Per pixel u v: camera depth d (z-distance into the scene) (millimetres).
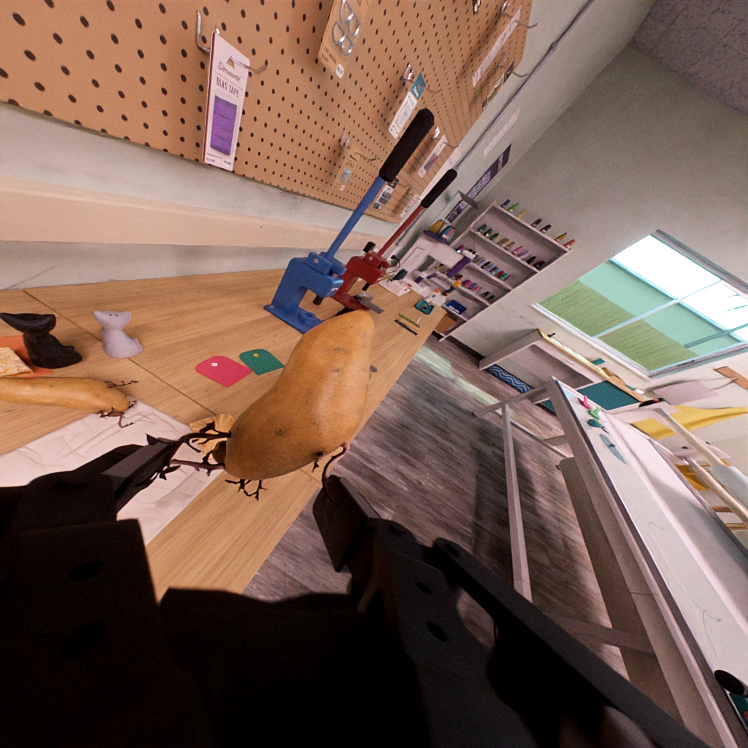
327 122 509
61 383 277
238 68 313
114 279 492
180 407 371
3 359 301
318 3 346
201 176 449
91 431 302
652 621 636
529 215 2317
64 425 294
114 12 244
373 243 1177
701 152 1749
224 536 288
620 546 797
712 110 1637
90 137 318
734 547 1095
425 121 340
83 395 285
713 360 2454
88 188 356
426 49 533
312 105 458
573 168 2032
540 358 3070
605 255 2277
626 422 1763
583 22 970
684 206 1924
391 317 1024
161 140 348
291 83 404
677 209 1947
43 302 394
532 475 2012
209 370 437
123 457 70
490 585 60
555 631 50
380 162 746
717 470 1159
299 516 1028
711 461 1213
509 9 606
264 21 323
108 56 262
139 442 316
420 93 573
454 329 3137
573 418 1363
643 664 883
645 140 1811
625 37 1470
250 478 103
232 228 551
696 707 512
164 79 303
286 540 949
